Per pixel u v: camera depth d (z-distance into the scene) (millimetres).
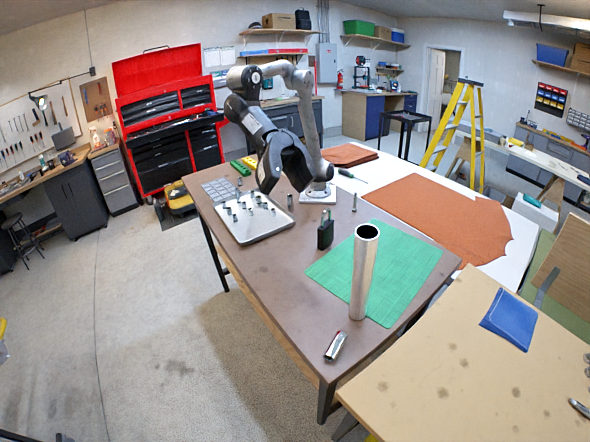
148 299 1635
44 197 2162
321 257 711
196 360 1261
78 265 1904
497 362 373
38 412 696
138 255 2059
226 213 919
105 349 1219
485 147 3931
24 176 1857
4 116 1412
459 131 2473
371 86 4395
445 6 2666
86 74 1942
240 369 1231
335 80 4012
